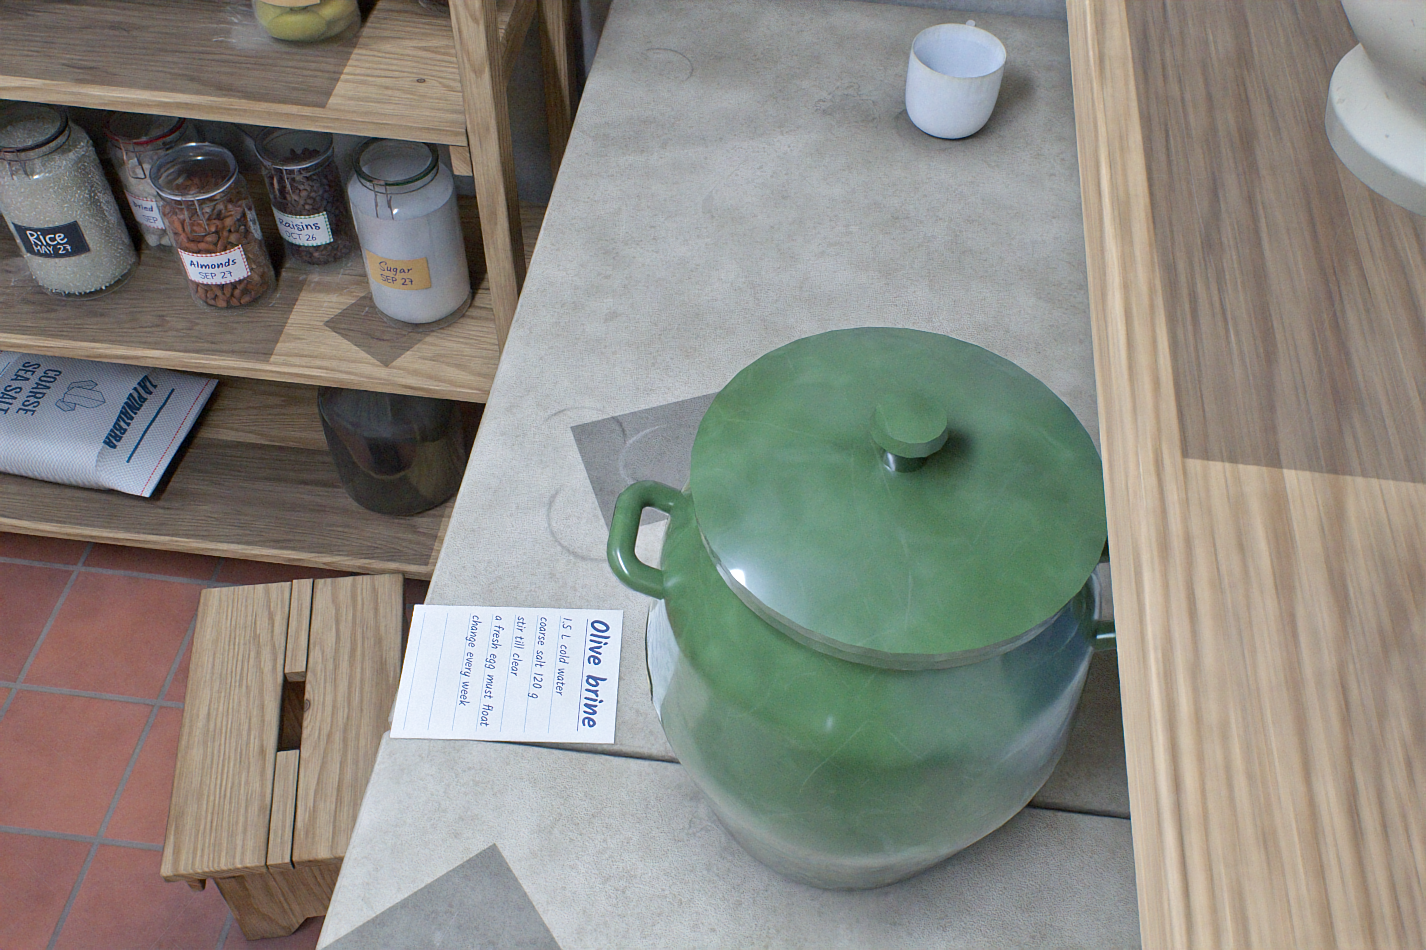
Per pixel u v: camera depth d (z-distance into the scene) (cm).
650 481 73.2
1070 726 71.3
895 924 81.5
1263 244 33.7
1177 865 23.4
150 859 169.4
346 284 161.5
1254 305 32.3
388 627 156.9
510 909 81.3
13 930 163.3
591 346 111.6
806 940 80.7
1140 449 29.3
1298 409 30.1
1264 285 32.7
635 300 115.2
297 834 140.5
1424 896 23.0
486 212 130.2
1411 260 33.5
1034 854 84.6
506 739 88.3
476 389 151.4
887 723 63.1
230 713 149.2
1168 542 27.7
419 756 87.5
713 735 68.7
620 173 126.0
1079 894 83.0
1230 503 28.4
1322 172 35.6
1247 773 24.4
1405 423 30.0
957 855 84.4
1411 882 23.2
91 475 183.2
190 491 188.8
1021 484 63.6
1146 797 25.0
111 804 173.8
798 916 81.6
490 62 117.2
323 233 157.9
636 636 93.8
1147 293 32.4
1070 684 66.5
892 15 144.3
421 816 84.9
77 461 182.7
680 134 130.0
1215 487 28.6
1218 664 25.8
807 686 63.4
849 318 114.6
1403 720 25.2
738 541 62.1
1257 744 24.8
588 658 92.4
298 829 140.9
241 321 157.0
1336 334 31.7
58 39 129.8
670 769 87.5
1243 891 23.0
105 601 193.3
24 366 191.0
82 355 154.3
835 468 63.7
